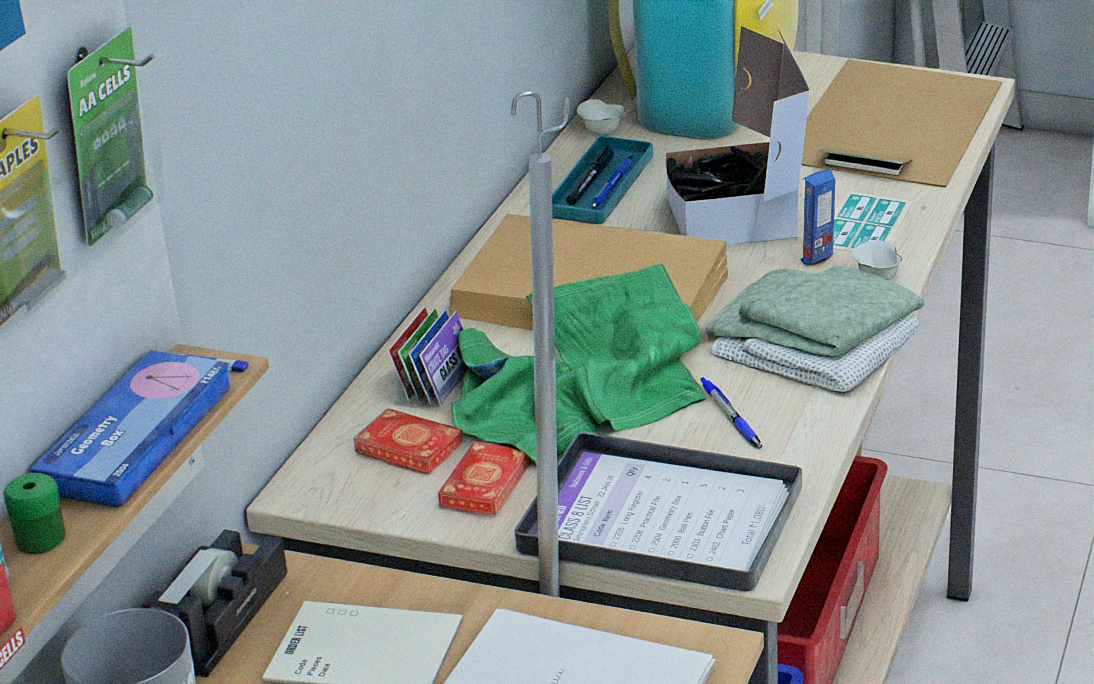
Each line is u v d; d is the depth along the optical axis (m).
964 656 3.293
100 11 1.710
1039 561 3.501
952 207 2.665
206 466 2.008
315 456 2.165
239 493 2.080
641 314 2.342
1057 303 4.197
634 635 1.950
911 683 3.235
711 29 2.713
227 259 1.993
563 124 1.792
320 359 2.211
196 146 1.910
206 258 1.955
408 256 2.391
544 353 1.887
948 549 3.518
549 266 1.846
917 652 3.296
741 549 2.051
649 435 2.220
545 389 1.906
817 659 2.797
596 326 2.346
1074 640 3.335
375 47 2.236
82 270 1.736
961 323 3.146
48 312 1.697
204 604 1.908
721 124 2.786
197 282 1.945
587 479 2.136
